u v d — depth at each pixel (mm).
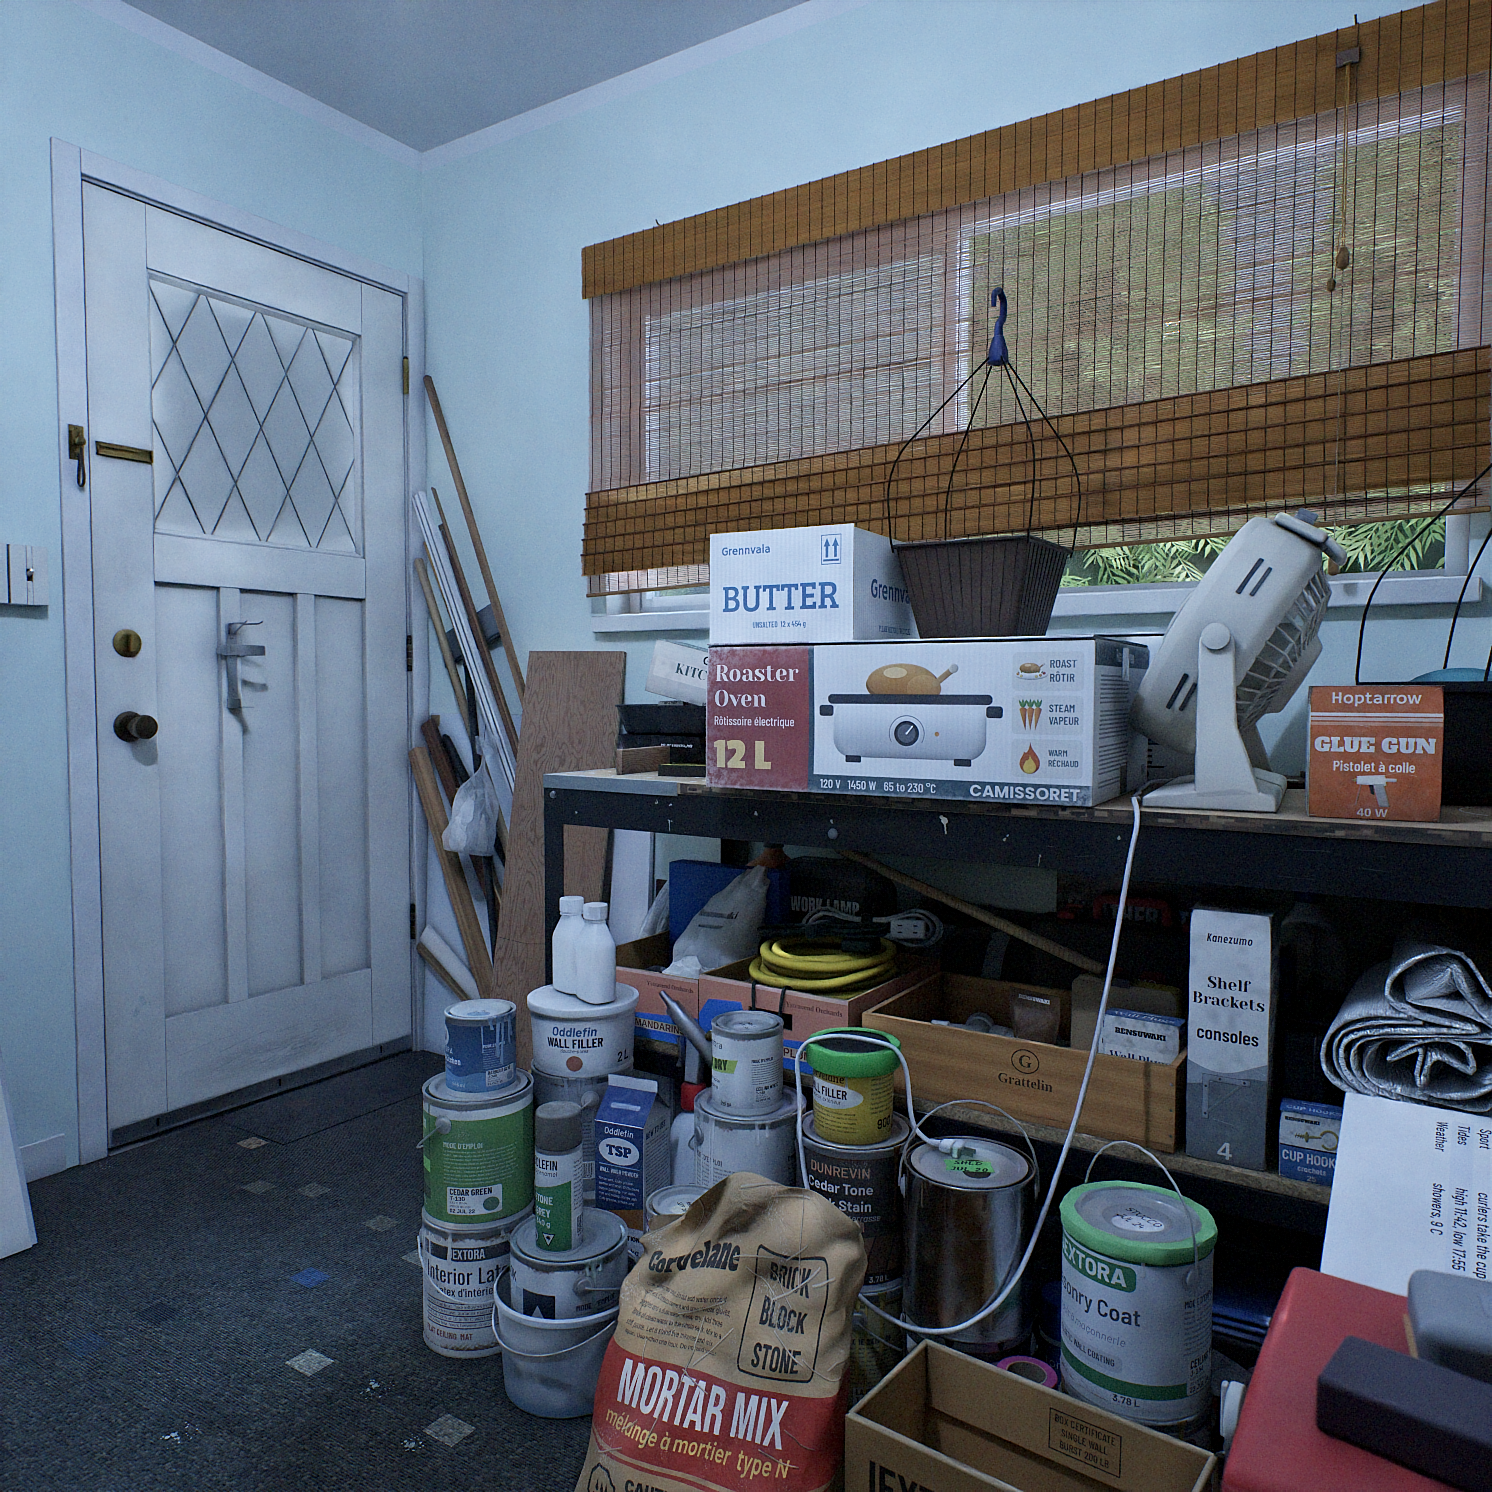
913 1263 1414
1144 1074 1454
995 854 1538
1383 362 1741
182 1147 2421
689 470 2491
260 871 2684
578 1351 1498
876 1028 1665
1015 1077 1550
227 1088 2611
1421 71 1686
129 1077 2419
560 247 2738
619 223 2633
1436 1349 493
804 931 1905
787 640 1673
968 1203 1361
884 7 2238
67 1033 2308
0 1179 1975
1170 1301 1219
